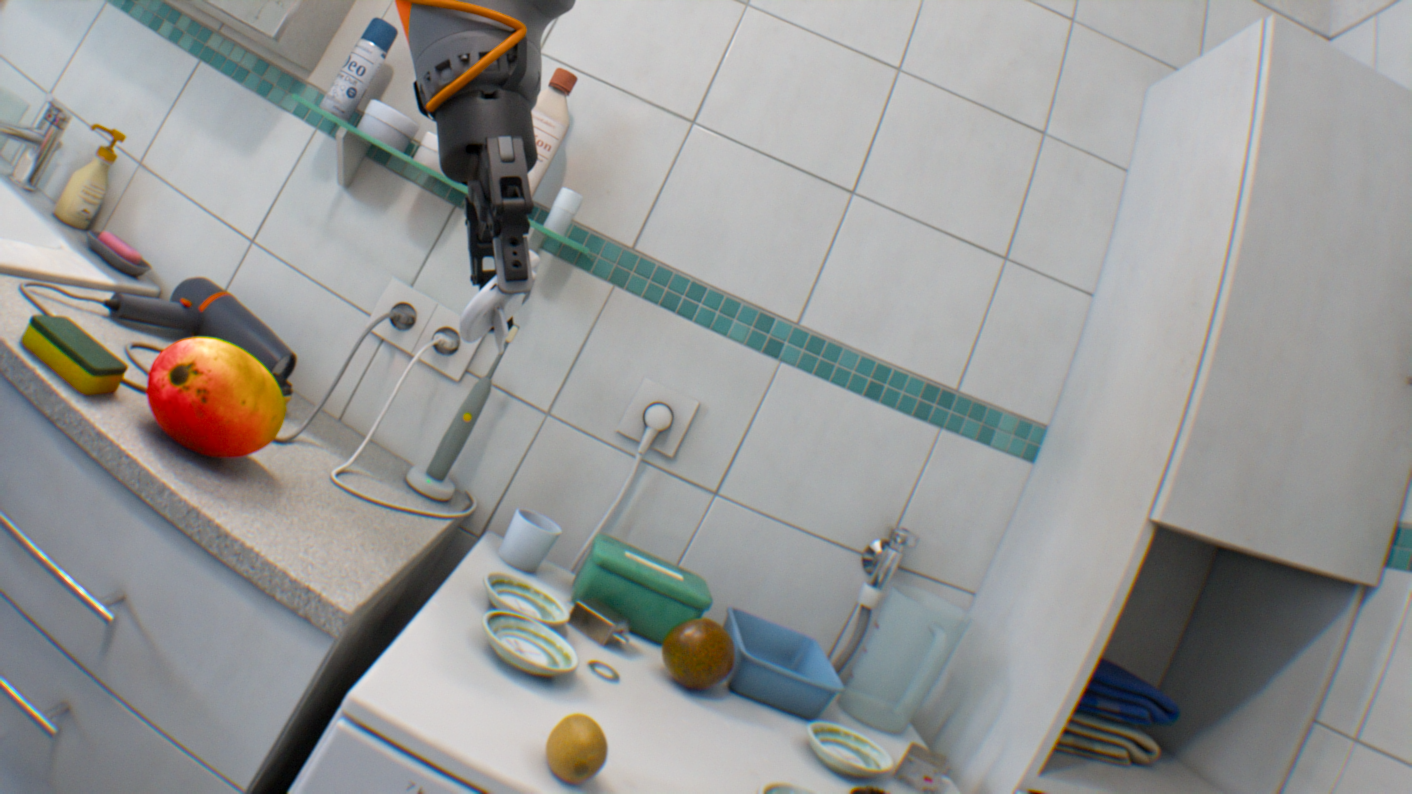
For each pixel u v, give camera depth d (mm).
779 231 1084
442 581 932
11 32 1338
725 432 984
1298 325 645
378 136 1097
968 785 581
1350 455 572
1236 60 843
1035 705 584
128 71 1280
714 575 906
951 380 972
